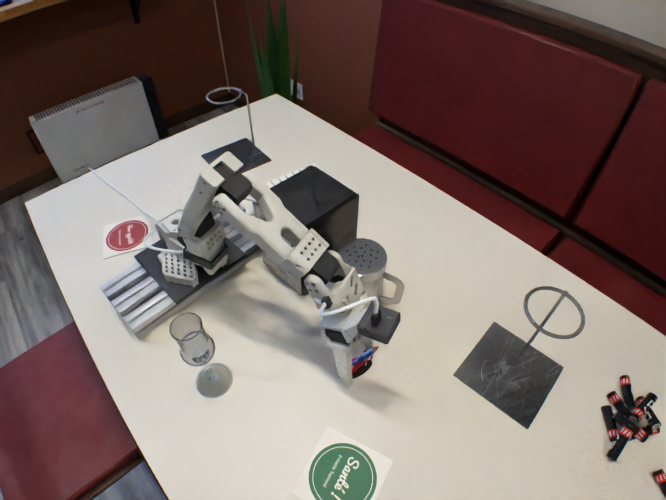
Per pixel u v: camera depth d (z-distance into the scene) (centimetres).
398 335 59.9
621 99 83.6
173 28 207.0
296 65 154.8
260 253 70.9
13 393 78.9
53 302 152.0
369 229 75.0
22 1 132.7
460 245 72.4
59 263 68.9
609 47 83.8
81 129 183.4
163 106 229.7
